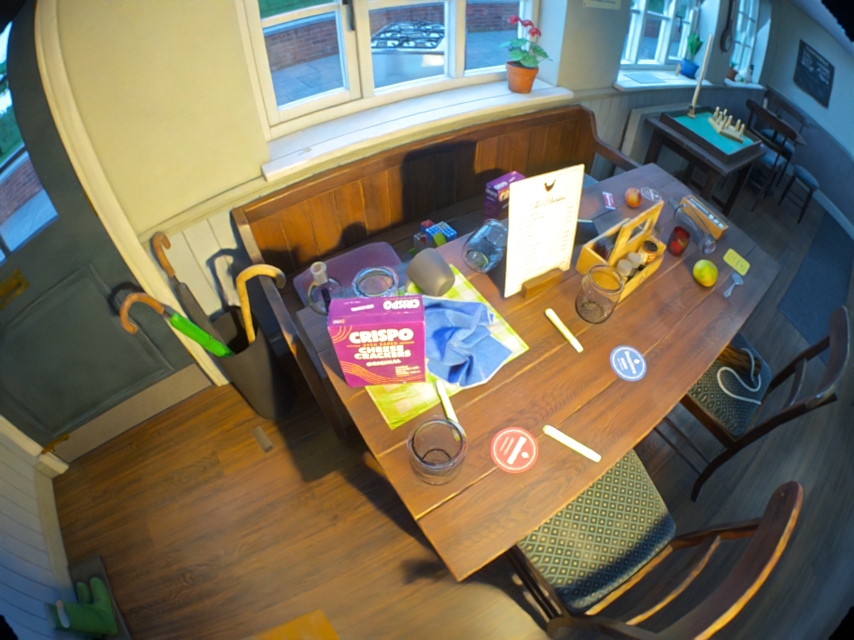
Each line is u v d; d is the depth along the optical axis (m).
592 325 0.922
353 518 1.348
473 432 0.773
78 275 0.940
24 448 1.090
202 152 0.981
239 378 1.306
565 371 0.849
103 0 0.458
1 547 0.608
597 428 0.765
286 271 1.428
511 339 0.901
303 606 1.137
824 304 1.919
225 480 1.416
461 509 0.681
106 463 1.407
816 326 1.801
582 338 0.900
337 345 0.705
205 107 0.890
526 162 1.717
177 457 1.462
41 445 1.185
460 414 0.797
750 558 0.479
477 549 0.635
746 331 1.802
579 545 0.841
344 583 1.199
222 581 1.165
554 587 0.798
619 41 1.469
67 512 1.219
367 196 1.397
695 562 0.656
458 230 1.565
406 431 0.777
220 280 1.334
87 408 1.280
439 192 1.574
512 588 1.179
